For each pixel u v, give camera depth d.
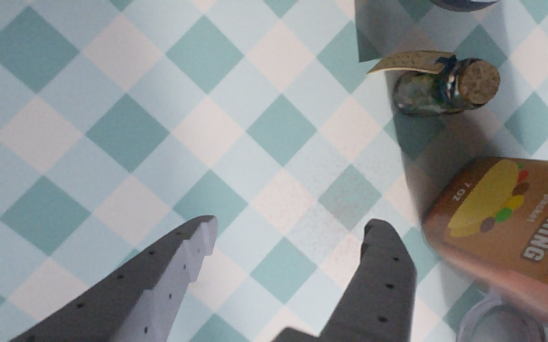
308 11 0.189
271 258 0.195
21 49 0.166
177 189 0.183
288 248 0.197
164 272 0.091
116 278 0.088
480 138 0.213
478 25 0.207
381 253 0.092
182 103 0.180
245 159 0.188
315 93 0.193
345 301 0.077
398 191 0.206
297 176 0.194
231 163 0.187
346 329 0.070
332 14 0.191
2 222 0.170
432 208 0.209
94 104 0.173
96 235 0.178
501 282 0.163
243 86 0.185
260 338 0.198
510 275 0.154
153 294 0.085
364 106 0.198
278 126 0.190
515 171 0.176
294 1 0.187
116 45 0.173
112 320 0.075
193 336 0.191
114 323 0.075
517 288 0.156
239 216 0.190
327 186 0.198
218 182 0.187
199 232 0.110
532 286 0.153
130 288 0.085
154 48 0.176
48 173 0.171
